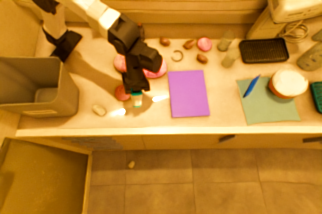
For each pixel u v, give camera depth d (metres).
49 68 0.667
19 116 0.749
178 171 1.576
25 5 0.779
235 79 0.835
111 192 1.509
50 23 0.638
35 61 0.628
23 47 0.786
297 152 1.661
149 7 0.772
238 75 0.842
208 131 0.753
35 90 0.773
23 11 0.813
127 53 0.503
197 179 1.559
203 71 0.844
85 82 0.807
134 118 0.761
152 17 0.889
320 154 1.664
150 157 1.606
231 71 0.848
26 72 0.681
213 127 0.759
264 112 0.786
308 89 0.828
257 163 1.618
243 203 1.513
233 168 1.598
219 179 1.565
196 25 0.927
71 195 1.203
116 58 0.787
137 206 1.481
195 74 0.826
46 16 0.606
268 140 1.119
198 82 0.813
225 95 0.808
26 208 0.806
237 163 1.612
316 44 0.902
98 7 0.449
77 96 0.757
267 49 0.878
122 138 0.950
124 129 0.745
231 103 0.796
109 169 1.564
